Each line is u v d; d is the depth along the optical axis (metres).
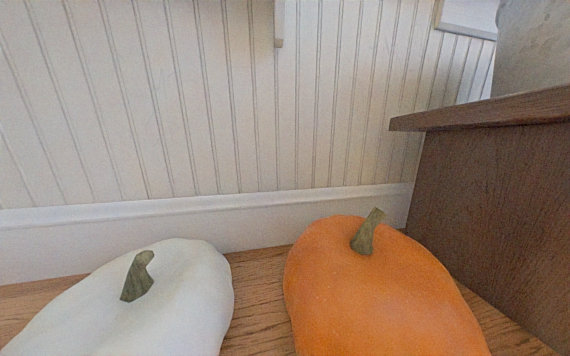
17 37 0.247
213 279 0.195
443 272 0.171
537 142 0.224
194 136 0.336
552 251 0.216
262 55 0.325
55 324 0.133
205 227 0.378
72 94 0.277
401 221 0.519
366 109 0.408
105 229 0.332
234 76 0.324
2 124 0.269
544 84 0.223
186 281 0.179
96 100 0.287
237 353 0.216
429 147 0.372
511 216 0.251
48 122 0.280
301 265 0.194
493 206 0.270
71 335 0.128
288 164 0.398
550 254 0.217
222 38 0.303
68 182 0.308
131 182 0.332
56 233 0.314
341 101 0.386
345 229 0.253
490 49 0.441
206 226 0.378
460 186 0.315
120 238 0.343
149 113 0.308
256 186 0.394
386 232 0.233
